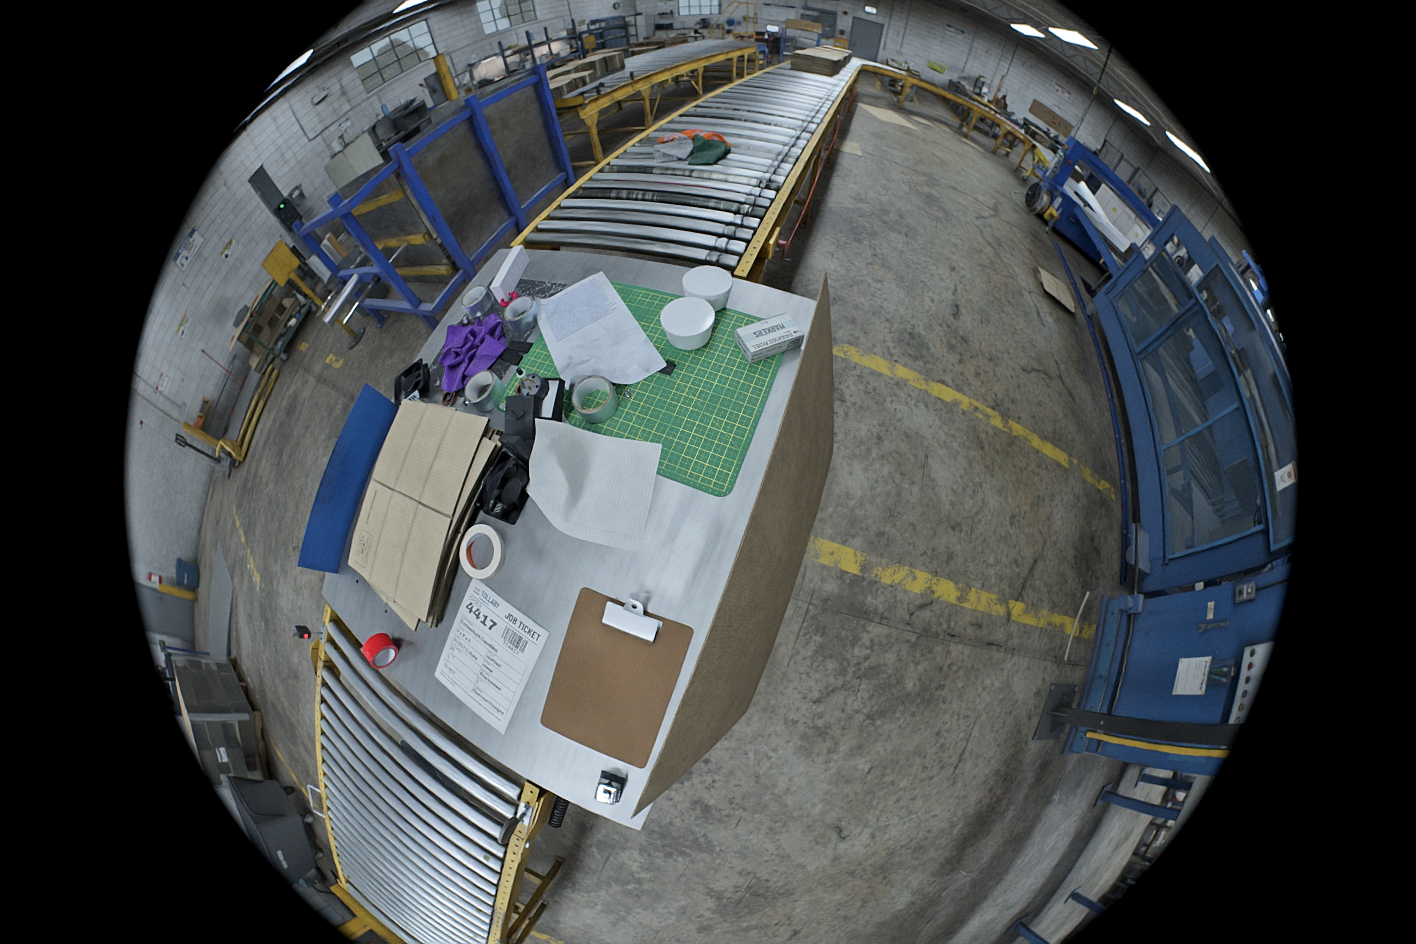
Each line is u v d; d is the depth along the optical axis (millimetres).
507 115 1275
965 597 1417
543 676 596
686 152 1130
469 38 2183
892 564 1482
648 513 695
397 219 1269
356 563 583
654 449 729
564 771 531
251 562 1388
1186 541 801
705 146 1121
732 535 681
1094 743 844
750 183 1071
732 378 778
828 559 1497
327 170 1743
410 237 1396
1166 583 897
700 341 776
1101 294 1806
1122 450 1610
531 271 920
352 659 565
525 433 677
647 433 741
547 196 2105
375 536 605
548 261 931
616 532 683
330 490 591
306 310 2153
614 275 893
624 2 4124
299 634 474
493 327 813
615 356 801
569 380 784
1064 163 1710
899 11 2909
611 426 747
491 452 673
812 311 844
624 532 683
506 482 624
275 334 2138
